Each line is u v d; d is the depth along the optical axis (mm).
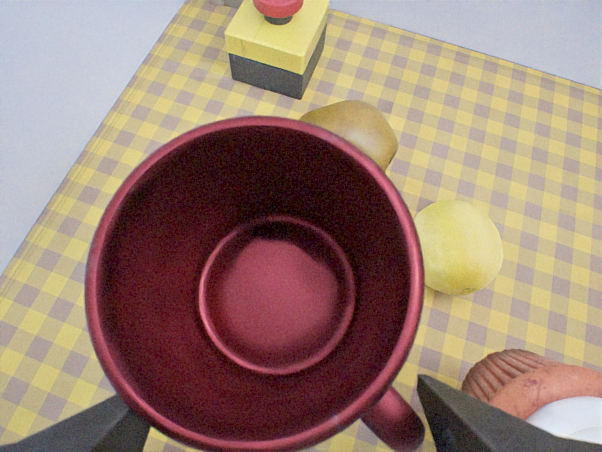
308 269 174
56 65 261
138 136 324
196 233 156
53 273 277
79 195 301
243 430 92
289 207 174
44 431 83
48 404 245
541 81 365
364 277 156
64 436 81
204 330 169
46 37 246
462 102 351
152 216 119
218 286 173
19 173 261
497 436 81
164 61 355
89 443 78
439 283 246
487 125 342
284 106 341
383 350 96
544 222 308
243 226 182
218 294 173
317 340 167
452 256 235
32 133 261
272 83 335
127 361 97
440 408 103
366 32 379
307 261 175
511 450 75
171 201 124
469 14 345
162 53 359
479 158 329
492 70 367
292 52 295
